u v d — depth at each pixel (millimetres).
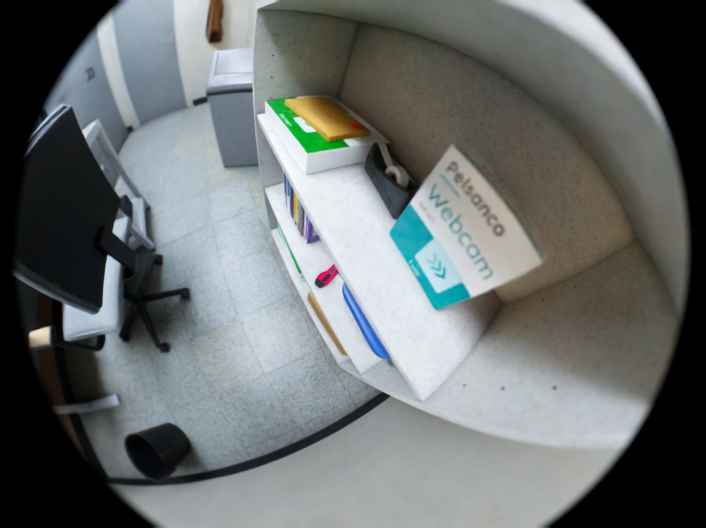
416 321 270
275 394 692
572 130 110
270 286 931
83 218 177
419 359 242
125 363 460
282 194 714
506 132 214
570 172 150
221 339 739
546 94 89
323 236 299
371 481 261
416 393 223
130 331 555
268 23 219
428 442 329
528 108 163
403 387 290
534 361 133
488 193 157
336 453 439
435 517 97
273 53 299
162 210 924
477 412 130
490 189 154
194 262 862
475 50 125
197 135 1330
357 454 400
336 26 290
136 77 729
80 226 166
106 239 267
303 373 774
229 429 535
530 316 214
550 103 103
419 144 377
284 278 972
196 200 1032
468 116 256
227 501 188
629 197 52
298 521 144
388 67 328
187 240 901
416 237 273
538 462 90
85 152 145
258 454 508
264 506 193
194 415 507
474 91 221
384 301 273
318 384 765
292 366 778
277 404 670
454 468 201
